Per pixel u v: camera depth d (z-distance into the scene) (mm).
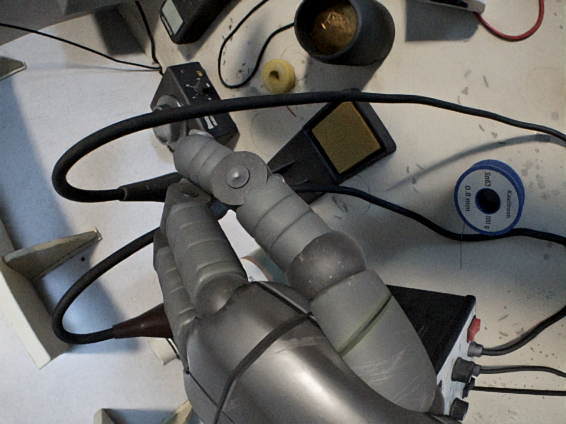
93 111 326
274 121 303
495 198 192
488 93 142
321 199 332
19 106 253
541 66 96
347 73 209
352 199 302
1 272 177
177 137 337
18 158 270
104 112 336
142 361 383
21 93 250
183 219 84
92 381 343
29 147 278
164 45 318
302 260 72
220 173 76
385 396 63
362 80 205
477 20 104
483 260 232
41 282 306
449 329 228
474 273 246
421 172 228
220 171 76
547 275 188
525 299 216
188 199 90
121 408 363
